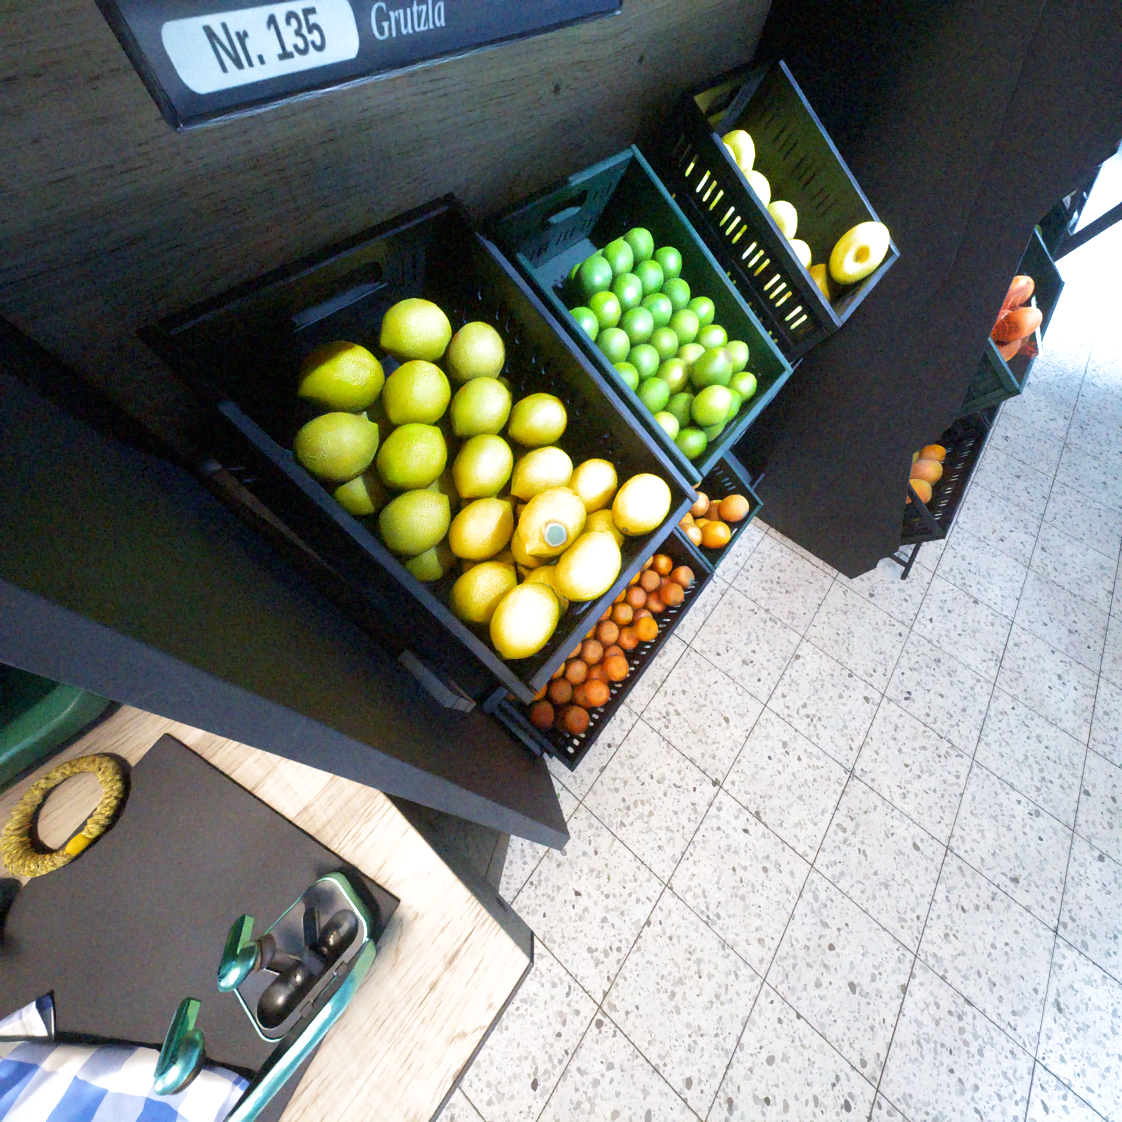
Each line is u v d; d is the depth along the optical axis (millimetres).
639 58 507
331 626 261
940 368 826
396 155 366
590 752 1083
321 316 337
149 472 218
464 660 451
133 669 84
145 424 345
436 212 342
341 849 240
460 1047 207
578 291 492
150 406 340
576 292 497
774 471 1271
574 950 903
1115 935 981
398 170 375
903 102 622
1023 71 549
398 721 194
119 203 261
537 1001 862
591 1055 832
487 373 399
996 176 621
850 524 1223
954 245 689
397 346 365
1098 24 496
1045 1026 899
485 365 392
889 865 1014
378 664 281
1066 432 1779
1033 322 732
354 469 342
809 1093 829
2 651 70
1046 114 559
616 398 388
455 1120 781
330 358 326
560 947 903
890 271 765
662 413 491
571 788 1043
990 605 1366
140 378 324
